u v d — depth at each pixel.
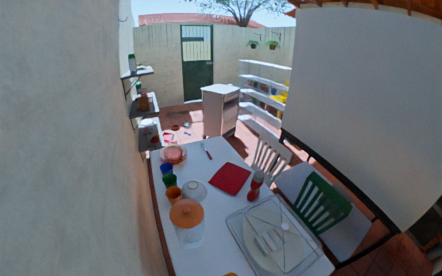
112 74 0.849
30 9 0.095
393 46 0.254
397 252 0.505
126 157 0.926
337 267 0.646
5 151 0.094
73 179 0.278
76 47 0.336
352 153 0.617
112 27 0.835
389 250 0.589
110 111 0.734
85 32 0.390
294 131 1.055
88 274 0.181
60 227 0.175
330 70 0.647
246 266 0.463
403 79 0.263
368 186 0.515
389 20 0.211
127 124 1.194
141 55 3.099
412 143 0.269
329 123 0.748
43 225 0.134
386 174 0.410
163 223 0.642
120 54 1.178
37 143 0.172
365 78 0.458
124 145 0.942
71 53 0.308
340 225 0.920
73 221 0.223
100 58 0.600
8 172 0.094
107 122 0.655
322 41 0.623
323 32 0.590
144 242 0.703
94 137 0.468
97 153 0.470
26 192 0.121
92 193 0.356
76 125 0.343
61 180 0.228
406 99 0.273
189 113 3.597
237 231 0.605
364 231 0.778
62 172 0.239
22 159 0.128
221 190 0.815
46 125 0.206
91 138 0.440
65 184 0.239
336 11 0.448
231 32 3.525
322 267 0.384
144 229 0.816
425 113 0.188
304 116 0.933
